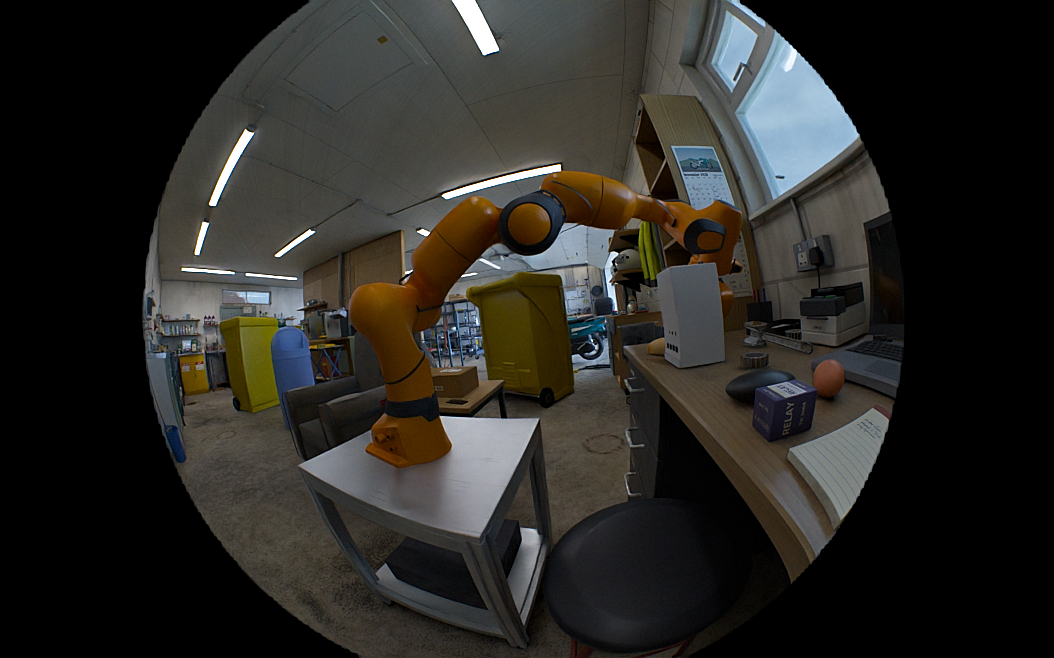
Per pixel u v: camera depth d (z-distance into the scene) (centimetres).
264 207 178.6
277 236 255.2
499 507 32.1
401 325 44.8
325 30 39.9
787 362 28.2
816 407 13.3
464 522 27.4
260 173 127.5
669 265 110.3
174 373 79.0
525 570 47.6
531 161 239.2
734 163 69.0
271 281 438.0
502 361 261.8
